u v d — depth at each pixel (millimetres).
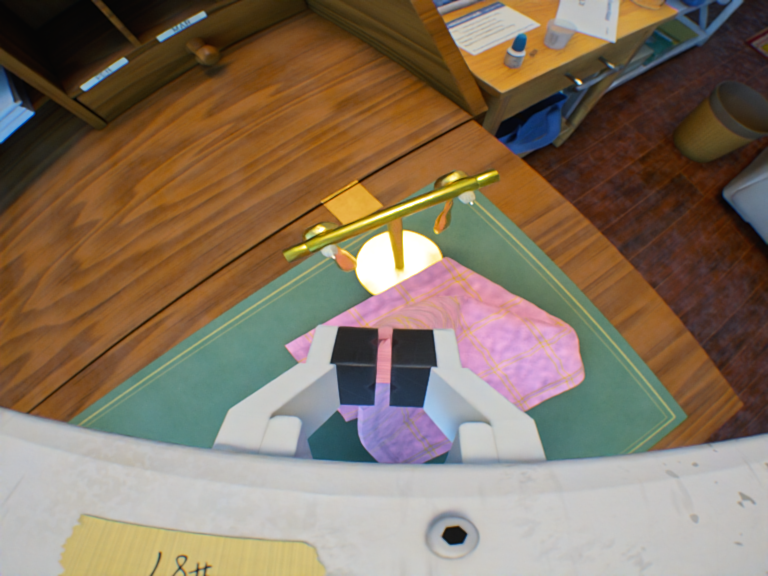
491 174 141
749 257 935
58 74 265
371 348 84
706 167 995
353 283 269
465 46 456
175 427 262
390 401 87
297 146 292
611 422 238
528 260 262
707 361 238
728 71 1050
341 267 200
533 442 58
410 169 281
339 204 280
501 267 263
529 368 240
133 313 280
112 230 295
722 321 914
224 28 292
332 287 270
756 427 843
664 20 456
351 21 290
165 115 312
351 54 306
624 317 250
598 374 245
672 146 1016
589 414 240
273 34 320
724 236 954
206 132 303
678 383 238
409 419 228
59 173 314
